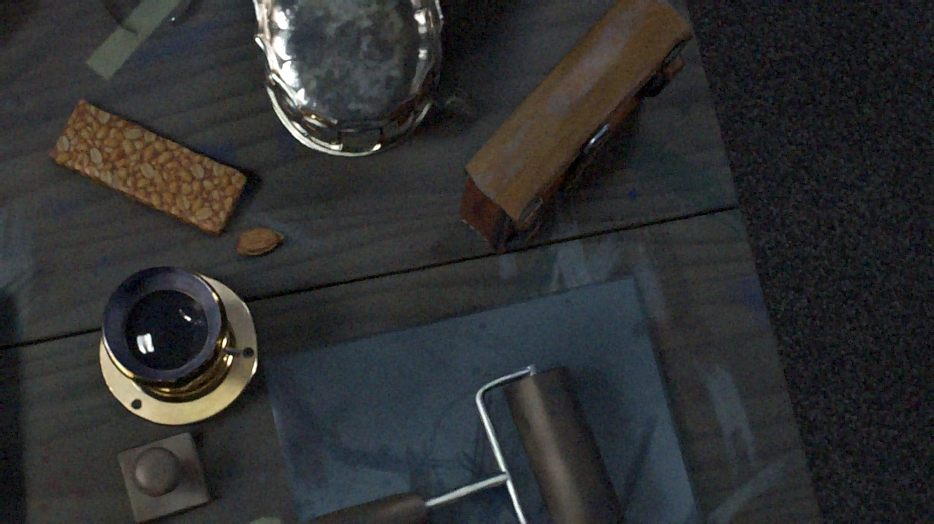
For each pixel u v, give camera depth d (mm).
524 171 924
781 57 1863
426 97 1004
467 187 954
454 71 1051
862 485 1746
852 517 1737
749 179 1826
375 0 1048
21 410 989
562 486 941
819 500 1740
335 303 1011
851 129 1844
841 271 1803
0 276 1009
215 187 1012
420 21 1043
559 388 955
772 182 1826
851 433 1759
